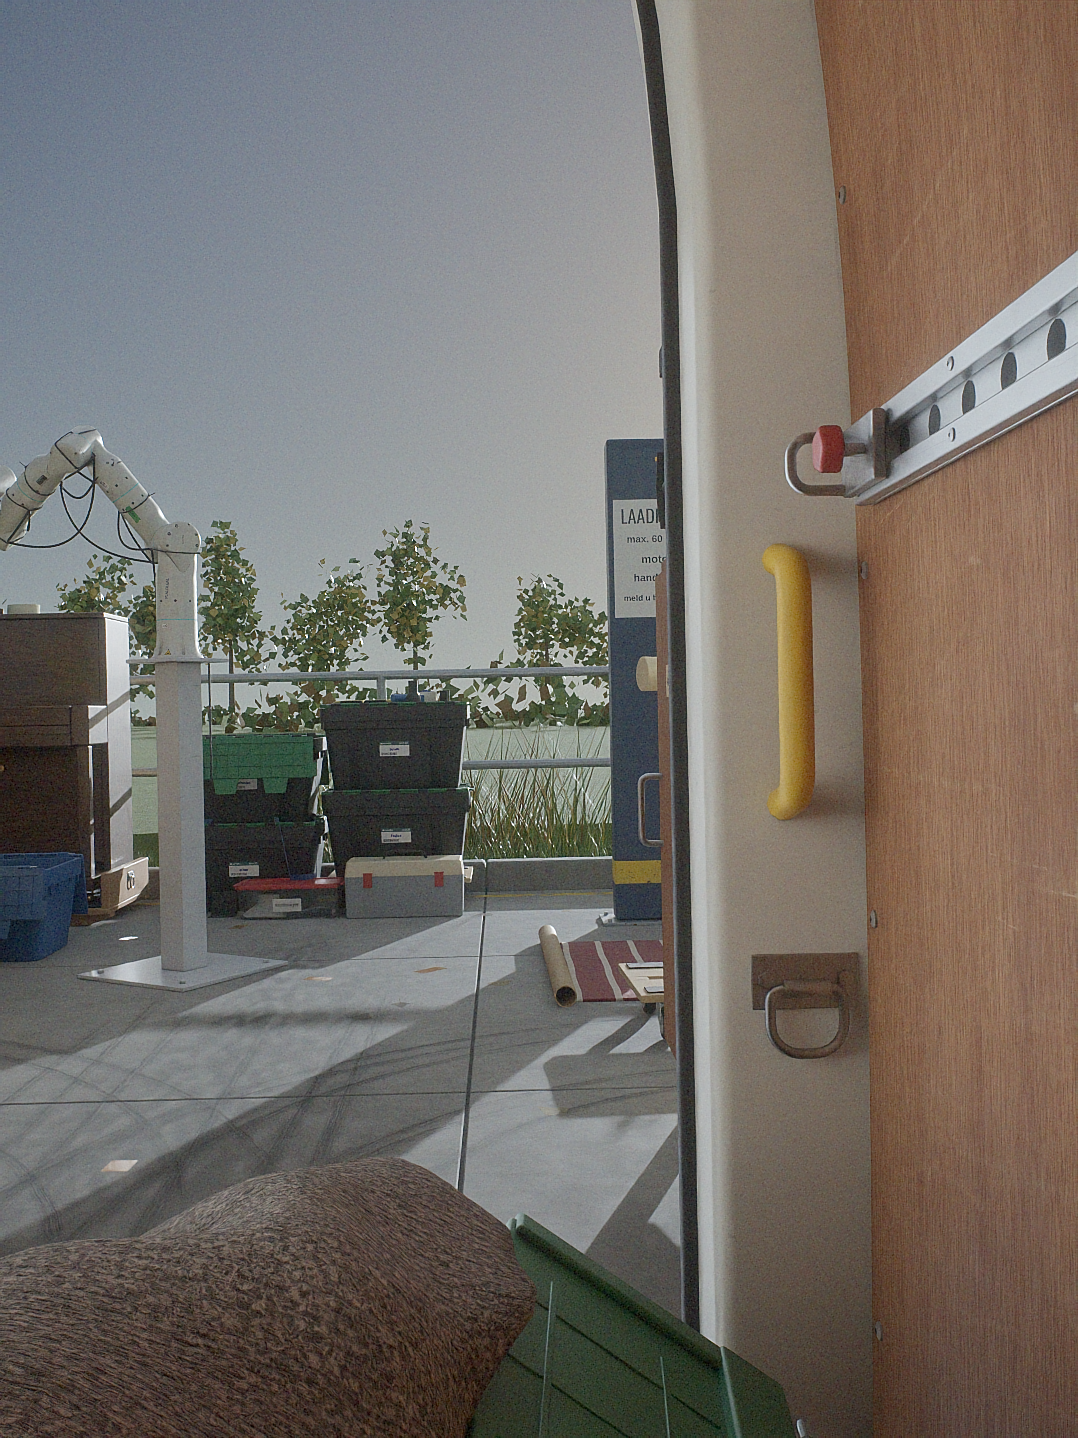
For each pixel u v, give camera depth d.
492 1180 2.279
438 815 5.419
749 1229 0.874
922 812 0.747
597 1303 0.666
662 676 1.957
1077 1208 0.553
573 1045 3.175
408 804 5.403
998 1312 0.644
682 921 0.959
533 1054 3.100
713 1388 0.657
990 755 0.640
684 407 0.939
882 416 0.744
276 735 5.384
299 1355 0.459
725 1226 0.879
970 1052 0.678
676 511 0.957
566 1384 0.569
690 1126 0.959
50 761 5.389
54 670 5.379
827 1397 0.876
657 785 4.926
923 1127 0.756
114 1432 0.382
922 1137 0.758
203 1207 0.592
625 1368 0.618
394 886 5.175
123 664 5.624
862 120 0.794
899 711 0.785
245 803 5.426
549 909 5.312
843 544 0.874
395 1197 0.599
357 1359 0.465
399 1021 3.457
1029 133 0.564
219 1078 2.952
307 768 5.350
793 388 0.873
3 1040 3.342
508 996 3.728
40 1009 3.687
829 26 0.838
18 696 5.376
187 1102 2.775
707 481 0.879
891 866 0.810
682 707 0.958
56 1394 0.383
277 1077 2.950
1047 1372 0.586
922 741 0.744
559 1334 0.609
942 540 0.700
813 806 0.874
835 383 0.874
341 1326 0.472
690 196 0.890
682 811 0.958
